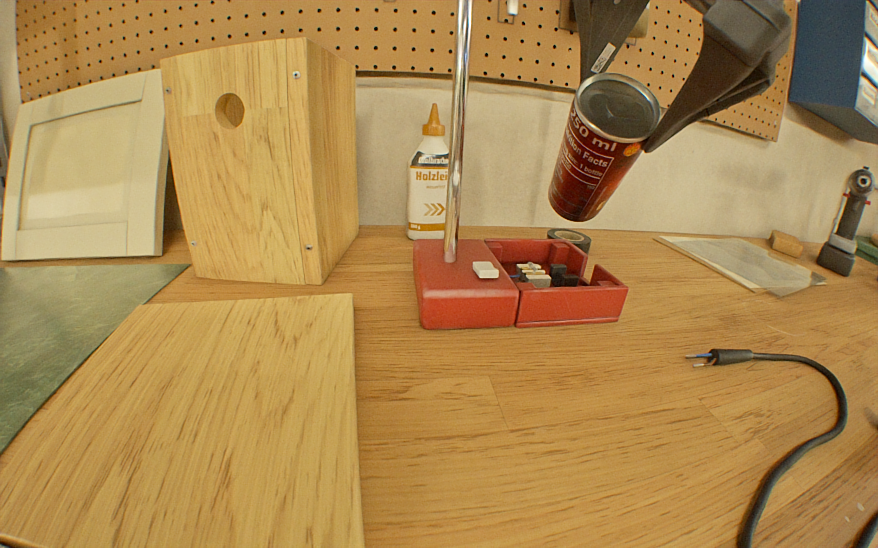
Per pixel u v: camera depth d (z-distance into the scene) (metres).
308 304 0.247
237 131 0.251
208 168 0.265
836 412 0.150
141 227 0.341
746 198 0.571
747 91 0.120
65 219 0.330
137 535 0.084
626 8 0.139
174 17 0.327
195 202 0.279
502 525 0.122
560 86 0.431
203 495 0.106
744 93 0.121
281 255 0.300
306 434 0.142
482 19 0.383
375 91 0.432
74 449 0.107
